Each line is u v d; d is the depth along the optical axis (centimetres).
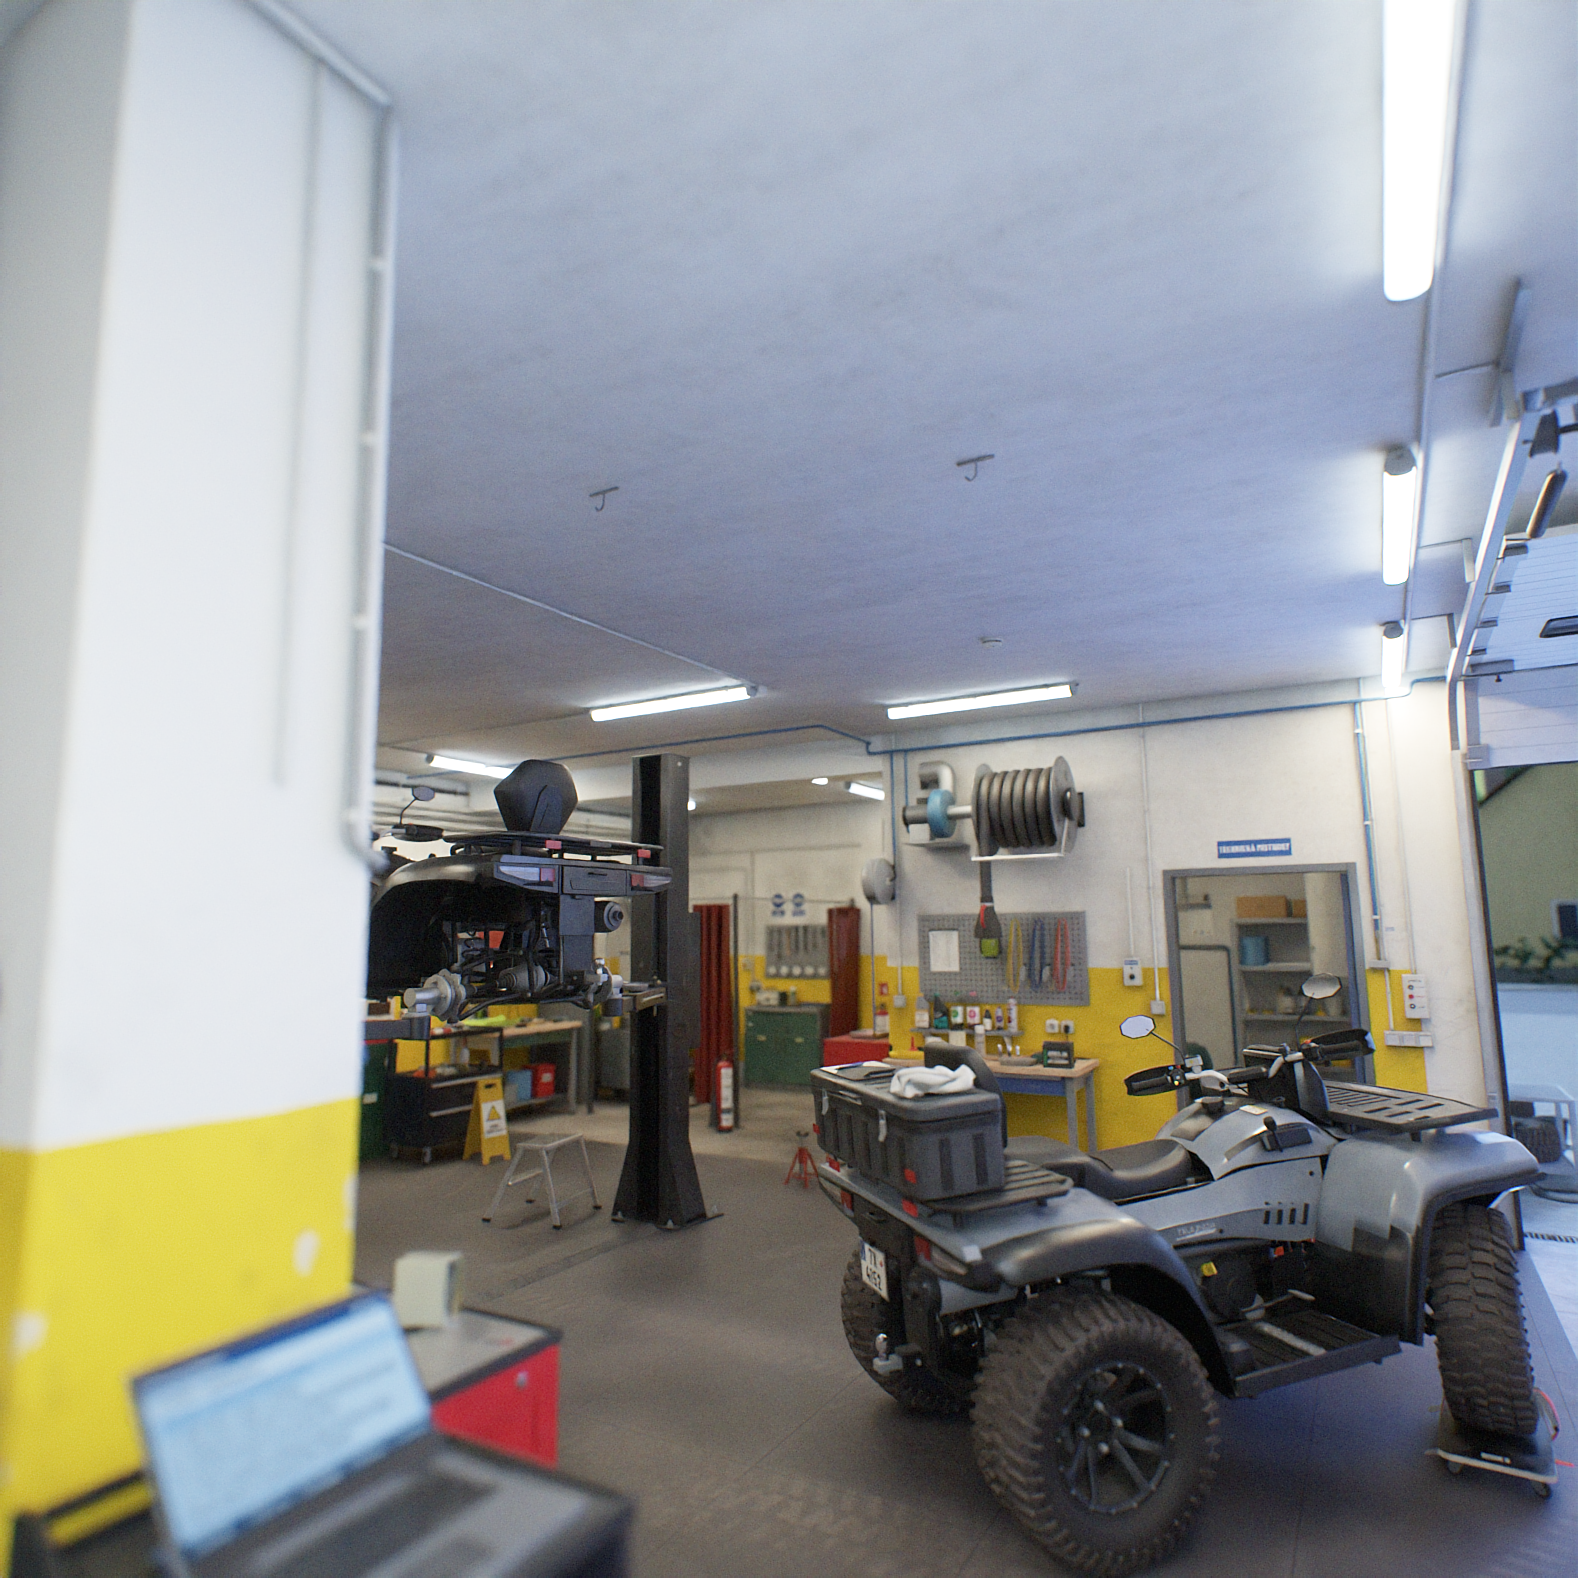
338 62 171.2
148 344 143.4
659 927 633.1
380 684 600.3
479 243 219.8
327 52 169.3
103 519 136.4
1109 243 222.3
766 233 217.8
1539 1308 459.1
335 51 170.7
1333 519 374.5
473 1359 188.1
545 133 189.9
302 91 168.8
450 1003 409.5
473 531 375.7
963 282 235.0
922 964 730.8
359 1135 792.5
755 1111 993.4
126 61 144.7
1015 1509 272.3
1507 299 244.0
